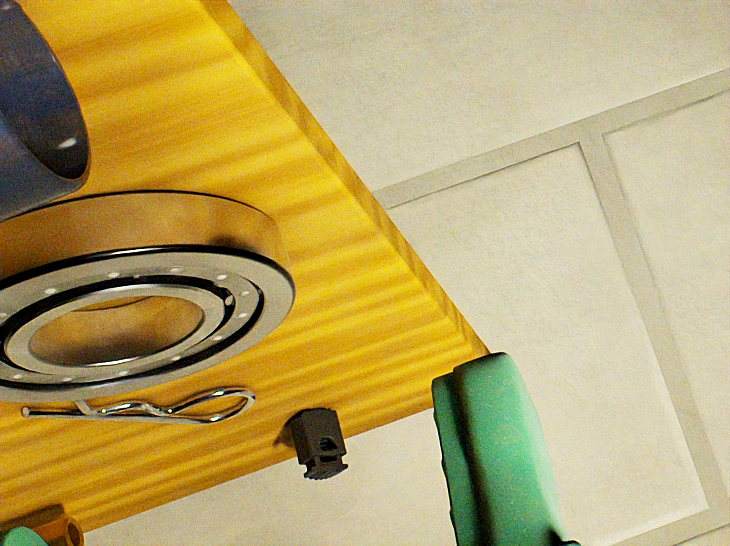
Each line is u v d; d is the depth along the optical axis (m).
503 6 0.749
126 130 0.345
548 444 0.647
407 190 0.708
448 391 0.167
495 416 0.161
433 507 0.637
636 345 0.664
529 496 0.152
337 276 0.473
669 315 0.671
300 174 0.398
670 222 0.692
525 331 0.670
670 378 0.659
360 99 0.730
